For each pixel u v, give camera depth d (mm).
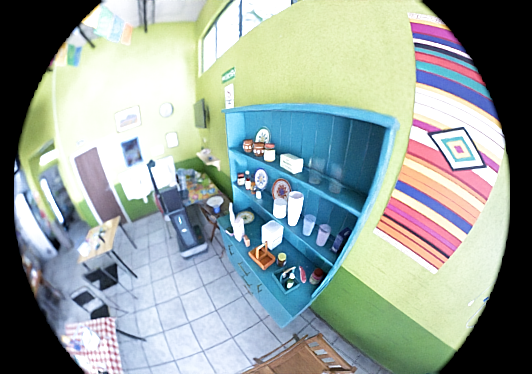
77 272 1050
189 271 1814
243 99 1145
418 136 302
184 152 2831
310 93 638
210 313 1327
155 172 2582
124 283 1366
